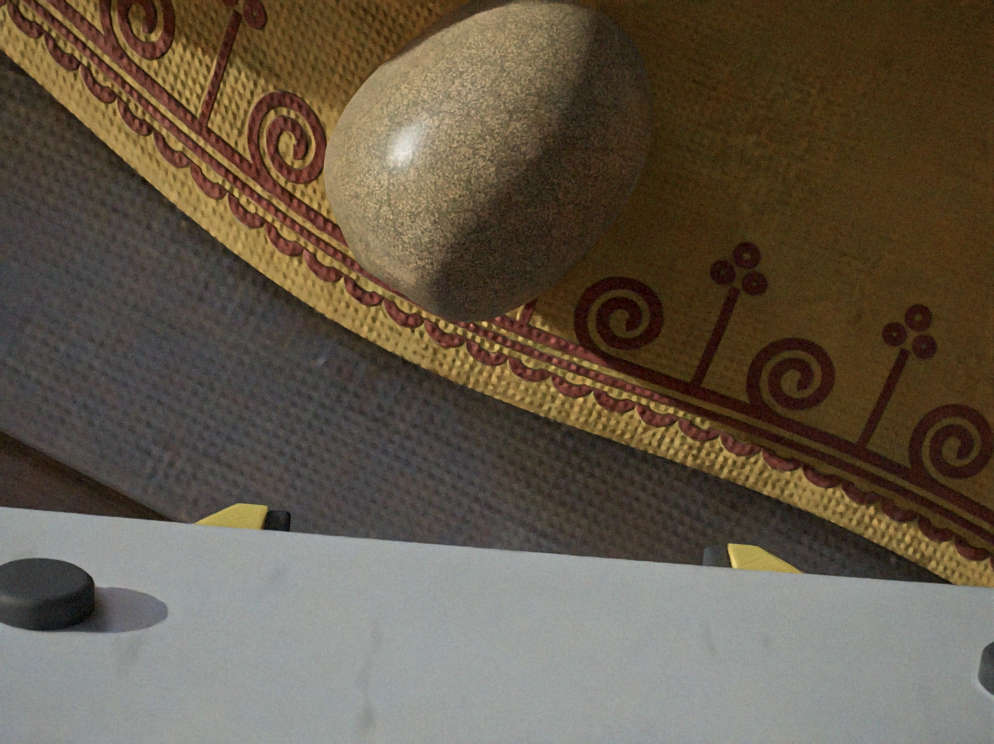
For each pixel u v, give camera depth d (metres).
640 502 0.374
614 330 0.366
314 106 0.360
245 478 0.370
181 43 0.358
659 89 0.365
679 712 0.124
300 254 0.362
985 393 0.371
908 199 0.369
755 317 0.367
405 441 0.370
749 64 0.366
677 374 0.367
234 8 0.359
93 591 0.128
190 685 0.122
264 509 0.198
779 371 0.368
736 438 0.368
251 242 0.361
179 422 0.368
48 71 0.357
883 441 0.370
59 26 0.357
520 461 0.372
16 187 0.363
